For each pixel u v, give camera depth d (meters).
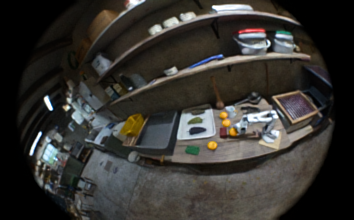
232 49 0.509
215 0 0.203
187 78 0.789
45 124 1.237
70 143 2.241
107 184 1.298
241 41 0.343
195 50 0.589
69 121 2.472
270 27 0.204
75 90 0.994
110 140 1.239
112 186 1.234
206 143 0.634
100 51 0.584
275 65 0.447
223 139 0.594
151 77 0.837
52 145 1.330
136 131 0.914
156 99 1.039
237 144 0.512
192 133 0.718
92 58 0.595
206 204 0.631
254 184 0.569
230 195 0.614
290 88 0.509
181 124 0.876
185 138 0.708
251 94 0.705
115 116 1.490
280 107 0.460
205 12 0.323
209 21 0.319
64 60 0.649
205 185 0.880
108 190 1.142
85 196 0.885
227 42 0.478
